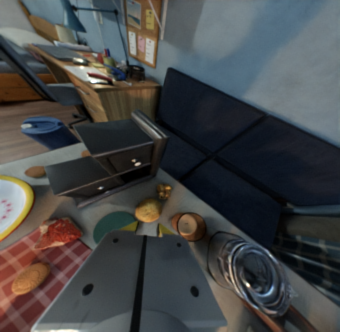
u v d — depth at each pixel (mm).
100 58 826
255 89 566
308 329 165
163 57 747
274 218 689
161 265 91
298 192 668
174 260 98
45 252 205
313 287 266
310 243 662
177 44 647
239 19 454
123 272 79
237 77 578
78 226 239
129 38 800
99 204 273
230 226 312
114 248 101
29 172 272
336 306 253
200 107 710
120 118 919
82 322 52
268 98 558
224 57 558
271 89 530
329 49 380
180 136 1140
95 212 261
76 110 1504
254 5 412
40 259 199
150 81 894
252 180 934
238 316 210
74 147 358
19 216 196
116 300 62
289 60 445
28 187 225
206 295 73
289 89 495
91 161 224
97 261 85
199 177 754
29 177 276
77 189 191
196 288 75
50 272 192
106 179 214
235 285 143
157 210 266
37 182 273
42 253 203
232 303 219
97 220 253
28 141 1067
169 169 744
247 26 453
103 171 216
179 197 332
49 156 321
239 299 224
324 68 409
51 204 252
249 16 435
